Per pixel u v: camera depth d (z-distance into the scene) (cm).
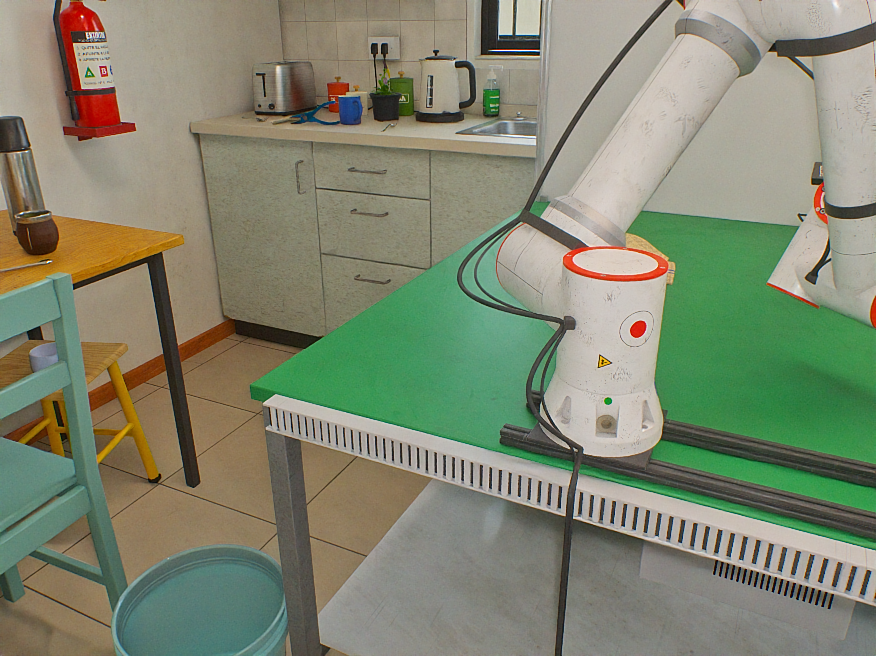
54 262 162.7
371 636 128.8
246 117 279.7
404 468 93.2
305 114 257.2
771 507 76.8
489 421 95.2
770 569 74.8
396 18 281.7
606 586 139.4
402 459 93.3
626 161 88.9
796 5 77.9
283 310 285.0
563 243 87.4
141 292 263.1
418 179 236.7
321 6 294.3
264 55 300.8
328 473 214.7
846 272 92.3
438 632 129.4
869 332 120.2
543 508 85.3
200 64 270.1
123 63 239.8
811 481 82.2
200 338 293.3
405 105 276.0
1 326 112.0
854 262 90.6
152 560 181.0
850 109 80.5
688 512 77.8
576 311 79.7
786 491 77.2
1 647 156.4
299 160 253.0
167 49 255.1
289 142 254.5
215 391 263.0
